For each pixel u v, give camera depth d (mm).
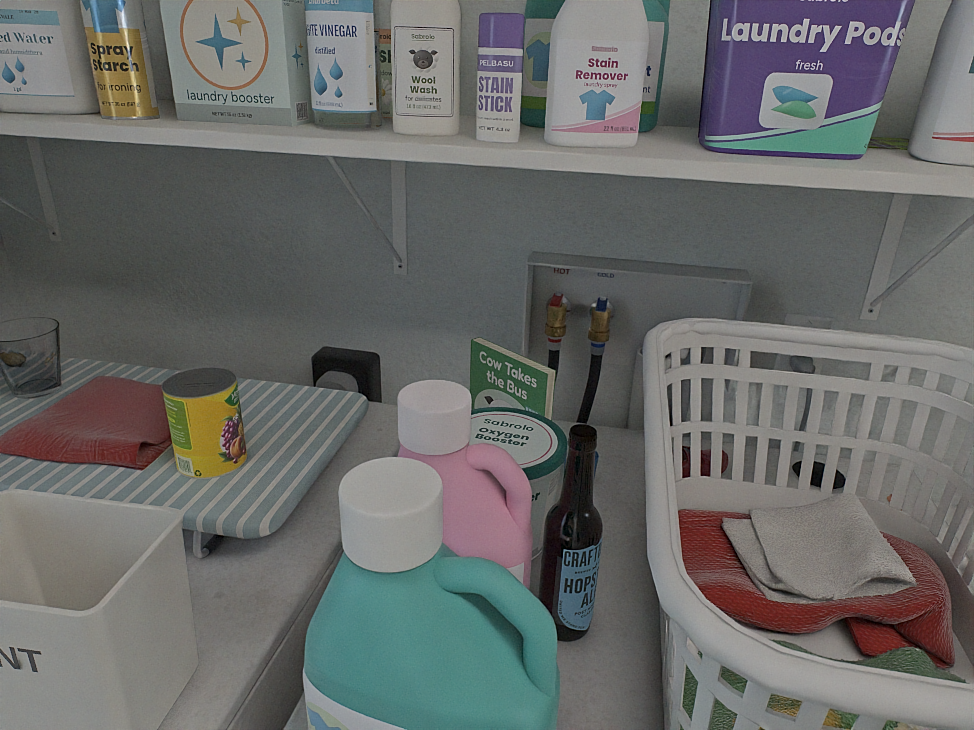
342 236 1159
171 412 723
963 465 744
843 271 1011
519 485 588
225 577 743
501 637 455
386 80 932
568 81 692
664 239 1047
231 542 795
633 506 884
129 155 1182
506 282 1130
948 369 759
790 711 558
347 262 1176
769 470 972
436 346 1205
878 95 668
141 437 812
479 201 1085
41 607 472
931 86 691
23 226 1289
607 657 660
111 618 490
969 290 985
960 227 768
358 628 437
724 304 1064
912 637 651
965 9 646
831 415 1104
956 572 716
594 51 678
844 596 678
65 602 633
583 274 1093
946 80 667
